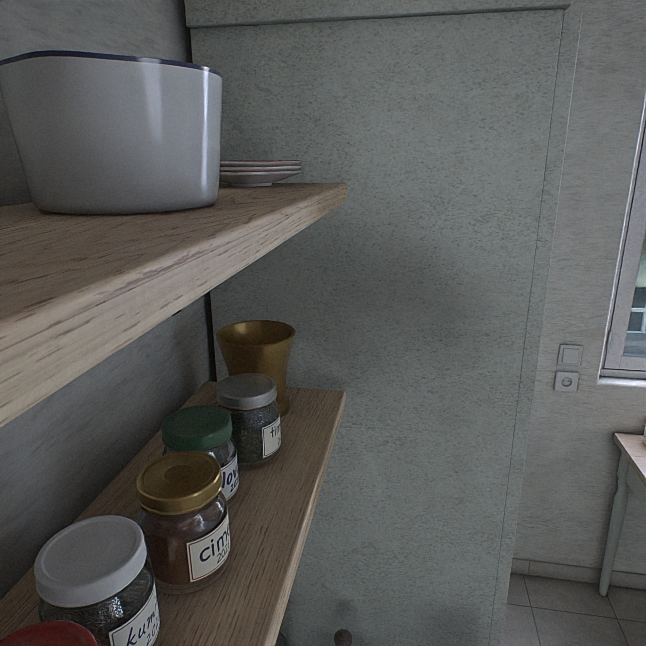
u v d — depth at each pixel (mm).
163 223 256
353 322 701
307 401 659
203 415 461
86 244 197
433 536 781
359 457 763
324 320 707
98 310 136
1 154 367
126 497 477
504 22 565
